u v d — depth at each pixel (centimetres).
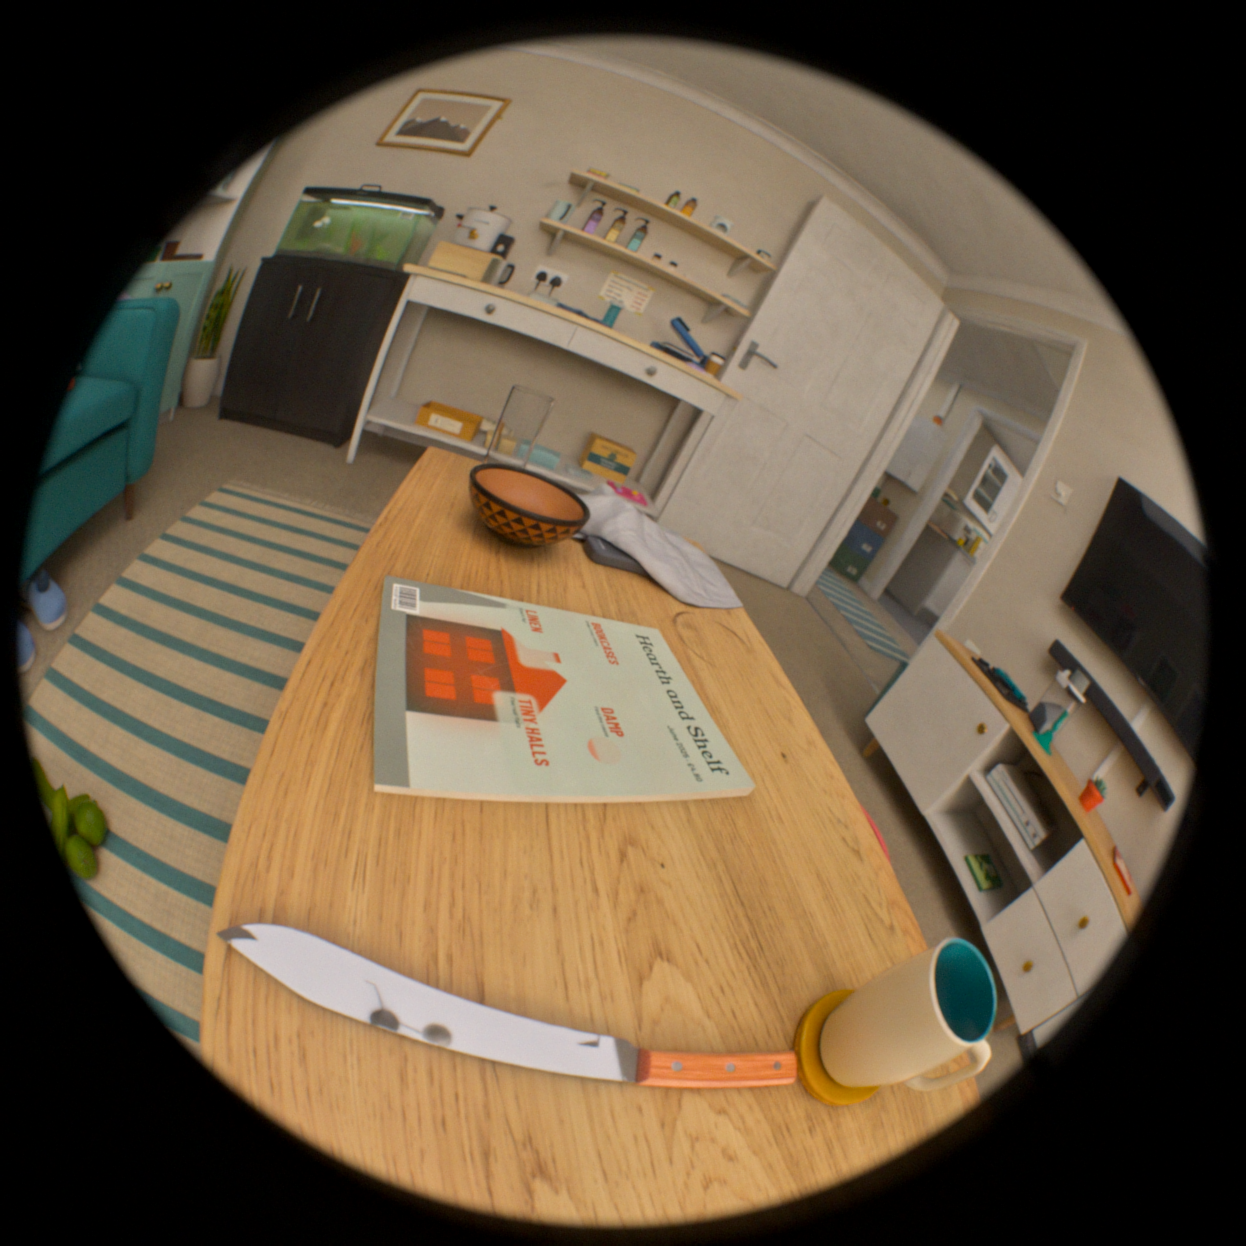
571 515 58.0
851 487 240.8
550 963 20.3
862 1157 11.0
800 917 28.7
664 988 21.1
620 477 212.6
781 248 169.2
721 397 166.7
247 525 102.6
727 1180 10.4
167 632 65.3
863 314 178.6
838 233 152.1
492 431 178.2
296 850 18.5
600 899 24.8
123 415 51.7
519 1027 16.0
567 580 54.2
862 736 163.0
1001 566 148.1
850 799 43.5
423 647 34.2
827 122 94.1
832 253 159.5
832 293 172.1
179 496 95.2
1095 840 60.7
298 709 25.1
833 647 227.2
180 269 71.6
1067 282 84.6
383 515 47.9
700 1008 20.6
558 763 31.3
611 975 20.9
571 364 196.2
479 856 23.9
